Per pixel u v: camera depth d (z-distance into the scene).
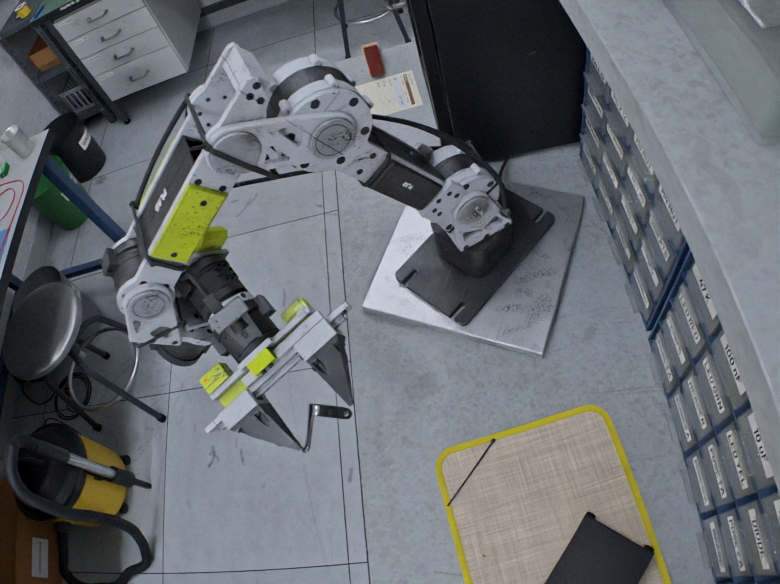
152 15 2.137
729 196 0.219
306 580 1.430
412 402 0.706
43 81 2.406
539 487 0.613
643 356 0.651
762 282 0.198
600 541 0.549
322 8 2.681
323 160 0.471
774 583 0.372
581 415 0.638
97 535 1.648
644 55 0.269
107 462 1.583
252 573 1.475
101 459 1.558
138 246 0.502
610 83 0.288
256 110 0.410
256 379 0.556
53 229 2.438
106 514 1.327
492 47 0.652
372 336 0.765
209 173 0.437
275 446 1.640
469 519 0.618
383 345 0.755
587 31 0.301
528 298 0.710
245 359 0.547
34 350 1.422
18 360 1.420
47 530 1.619
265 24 2.751
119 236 1.850
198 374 1.832
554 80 0.703
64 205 2.250
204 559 1.527
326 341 0.544
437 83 0.700
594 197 0.773
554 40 0.645
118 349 1.979
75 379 1.972
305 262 1.928
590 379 0.657
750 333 0.191
